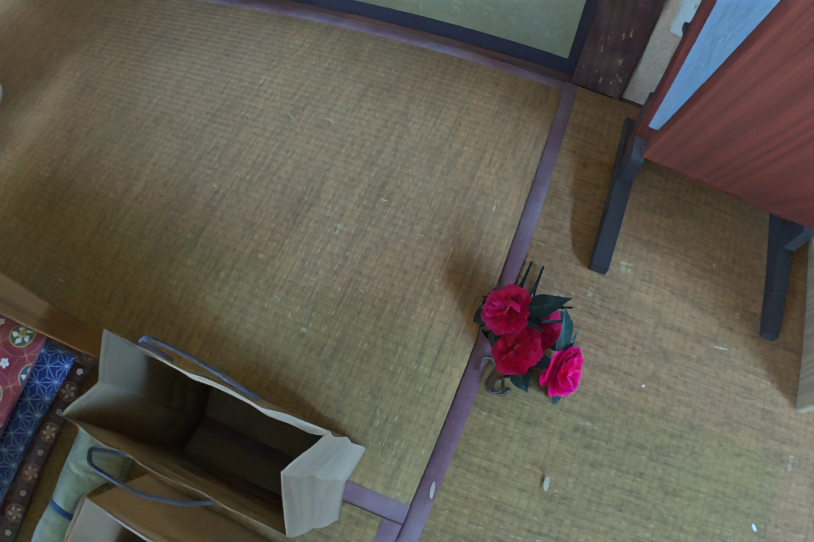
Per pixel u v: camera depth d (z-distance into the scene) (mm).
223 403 754
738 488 682
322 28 1067
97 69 1053
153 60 1051
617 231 823
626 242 851
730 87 478
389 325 801
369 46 1039
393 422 743
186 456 652
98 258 856
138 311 815
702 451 709
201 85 1011
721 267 829
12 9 1194
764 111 486
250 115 972
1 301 461
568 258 841
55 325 555
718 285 816
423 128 949
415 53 1028
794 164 560
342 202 888
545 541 669
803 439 704
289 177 911
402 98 979
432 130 946
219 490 490
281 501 643
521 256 842
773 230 834
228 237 866
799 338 773
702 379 754
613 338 785
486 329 788
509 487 702
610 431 729
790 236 770
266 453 724
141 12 1129
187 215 885
